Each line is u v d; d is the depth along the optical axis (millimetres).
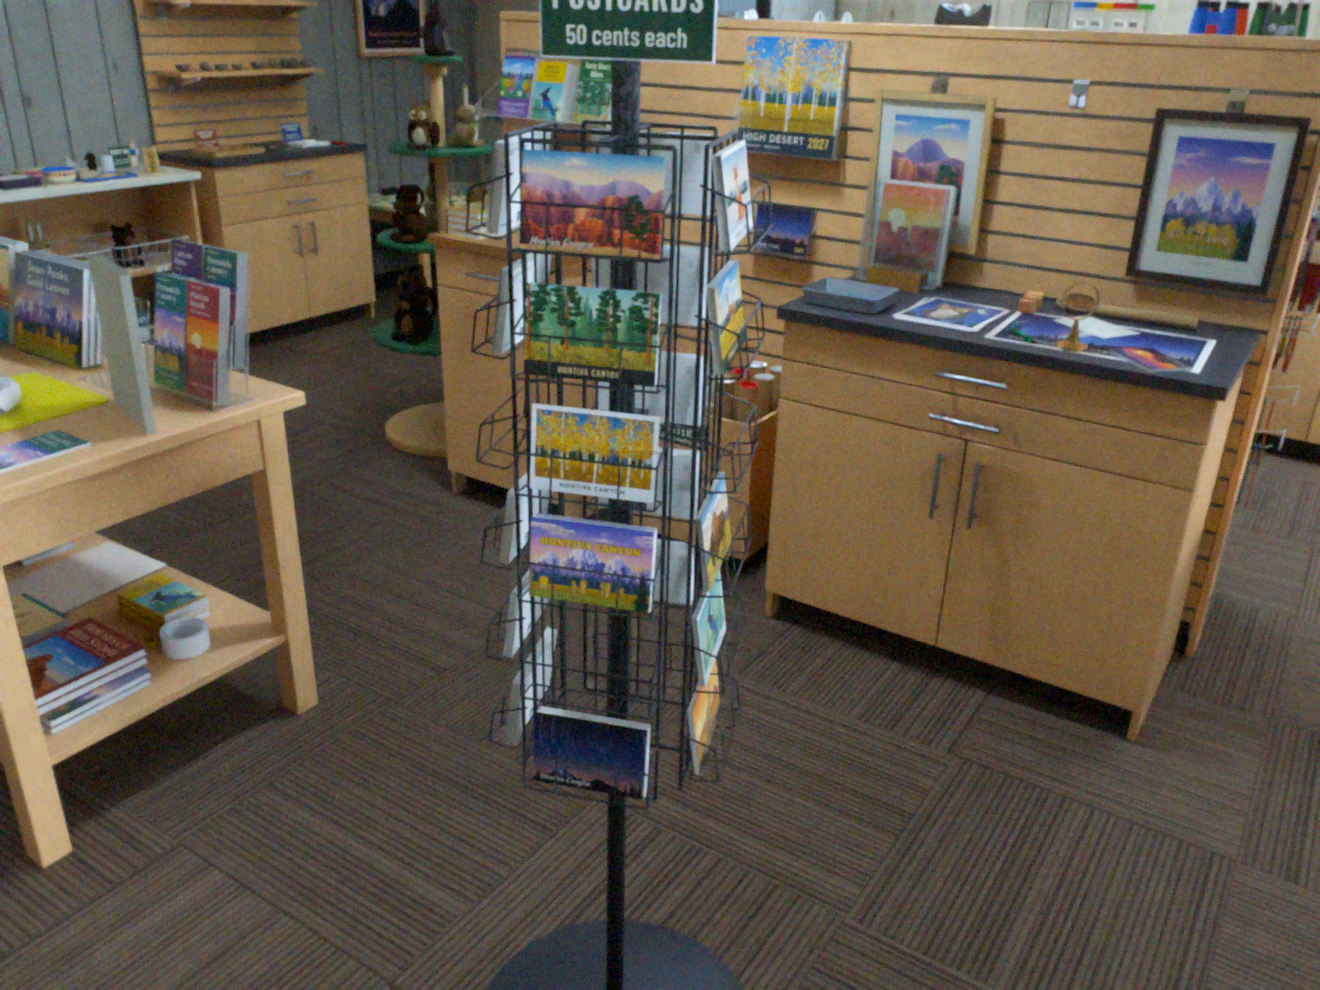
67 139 4712
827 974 1945
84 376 2390
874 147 2930
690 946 1977
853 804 2364
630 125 1221
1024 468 2506
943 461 2612
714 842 2245
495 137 6729
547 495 1524
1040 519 2525
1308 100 2399
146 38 4863
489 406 3550
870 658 2901
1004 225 2849
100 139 4831
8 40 4422
